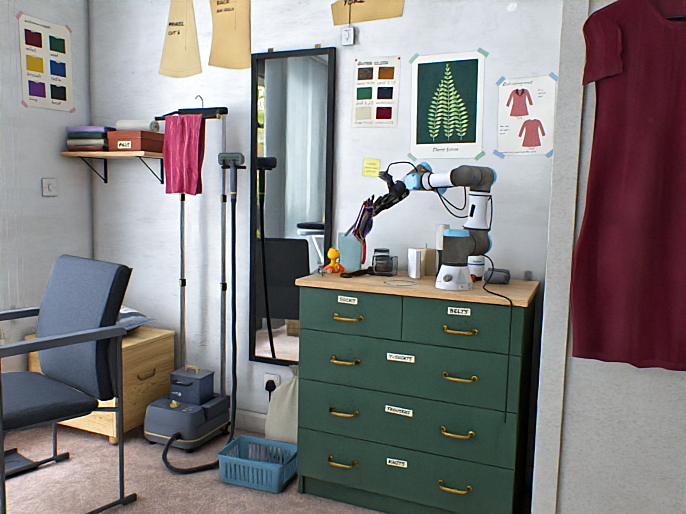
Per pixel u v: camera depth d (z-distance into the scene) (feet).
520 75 7.502
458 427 6.645
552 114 7.384
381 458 7.059
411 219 8.239
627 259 5.219
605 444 5.690
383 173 7.380
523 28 7.439
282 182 8.946
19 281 9.314
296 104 8.739
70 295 7.463
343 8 8.364
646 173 5.103
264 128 8.989
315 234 8.800
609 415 5.653
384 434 7.016
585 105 5.501
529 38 7.421
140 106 9.958
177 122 8.836
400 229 8.316
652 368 5.469
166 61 9.657
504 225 7.742
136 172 10.115
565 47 5.503
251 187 9.133
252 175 9.108
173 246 9.936
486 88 7.682
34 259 9.540
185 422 8.631
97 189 10.500
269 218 9.091
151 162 9.968
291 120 8.795
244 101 9.144
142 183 10.084
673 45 4.960
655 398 5.480
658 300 5.201
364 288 6.913
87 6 10.193
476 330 6.458
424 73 7.982
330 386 7.247
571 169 5.573
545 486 5.925
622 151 5.193
